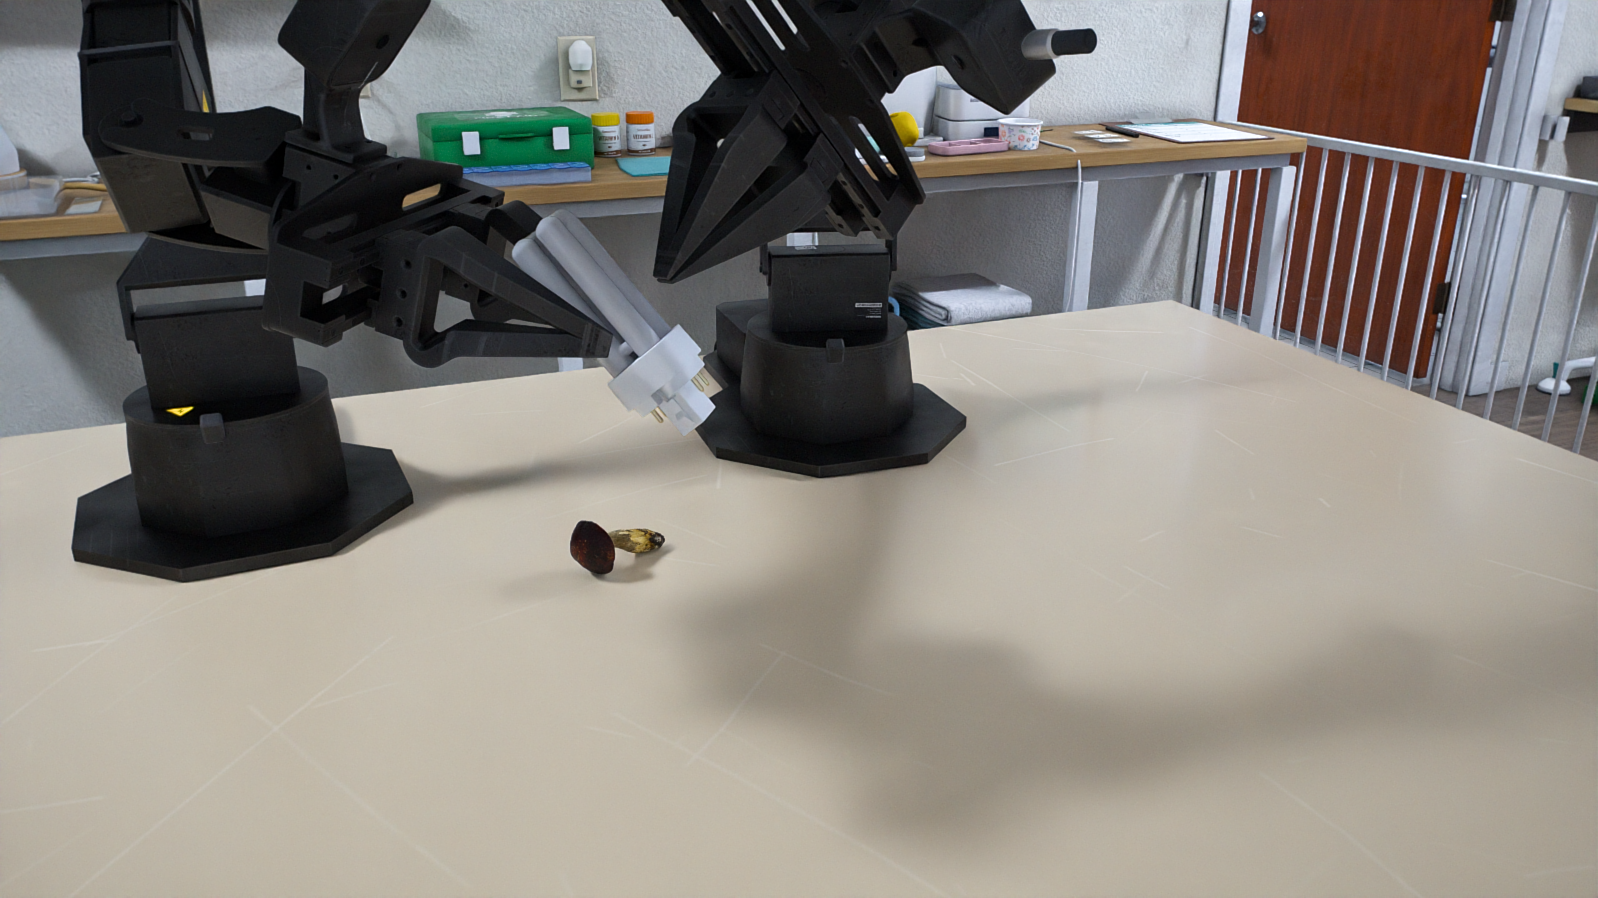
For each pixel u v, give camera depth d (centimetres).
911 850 52.7
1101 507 85.2
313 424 81.0
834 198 58.7
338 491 84.0
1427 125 345.5
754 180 51.8
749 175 51.5
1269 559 78.0
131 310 78.6
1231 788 56.7
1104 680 65.0
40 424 219.9
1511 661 66.8
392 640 68.7
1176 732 60.7
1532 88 320.5
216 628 69.9
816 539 80.5
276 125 52.1
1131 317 129.2
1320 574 76.1
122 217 53.5
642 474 90.4
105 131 50.8
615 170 217.5
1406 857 52.4
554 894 50.3
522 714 62.1
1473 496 87.0
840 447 92.8
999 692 64.0
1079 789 56.6
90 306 216.4
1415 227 353.8
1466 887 50.7
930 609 72.0
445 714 62.1
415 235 49.4
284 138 51.7
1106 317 129.2
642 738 60.2
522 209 54.2
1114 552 78.8
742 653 67.5
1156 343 120.7
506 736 60.3
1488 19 324.3
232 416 77.6
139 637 68.9
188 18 59.0
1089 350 118.5
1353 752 59.2
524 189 201.3
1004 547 79.5
